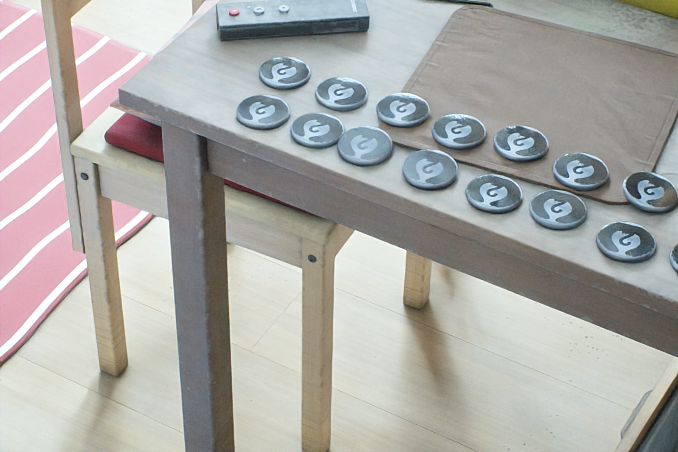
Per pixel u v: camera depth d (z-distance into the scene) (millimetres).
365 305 2490
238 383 2359
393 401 2337
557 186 1549
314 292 2030
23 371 2370
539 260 1493
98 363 2385
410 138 1602
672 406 2054
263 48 1726
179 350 1938
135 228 2607
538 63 1706
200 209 1755
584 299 1550
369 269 2554
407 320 2467
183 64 1700
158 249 2581
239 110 1631
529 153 1578
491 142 1600
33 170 2722
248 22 1725
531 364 2399
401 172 1568
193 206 1757
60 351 2403
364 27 1748
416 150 1593
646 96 1664
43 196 2670
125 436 2276
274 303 2490
